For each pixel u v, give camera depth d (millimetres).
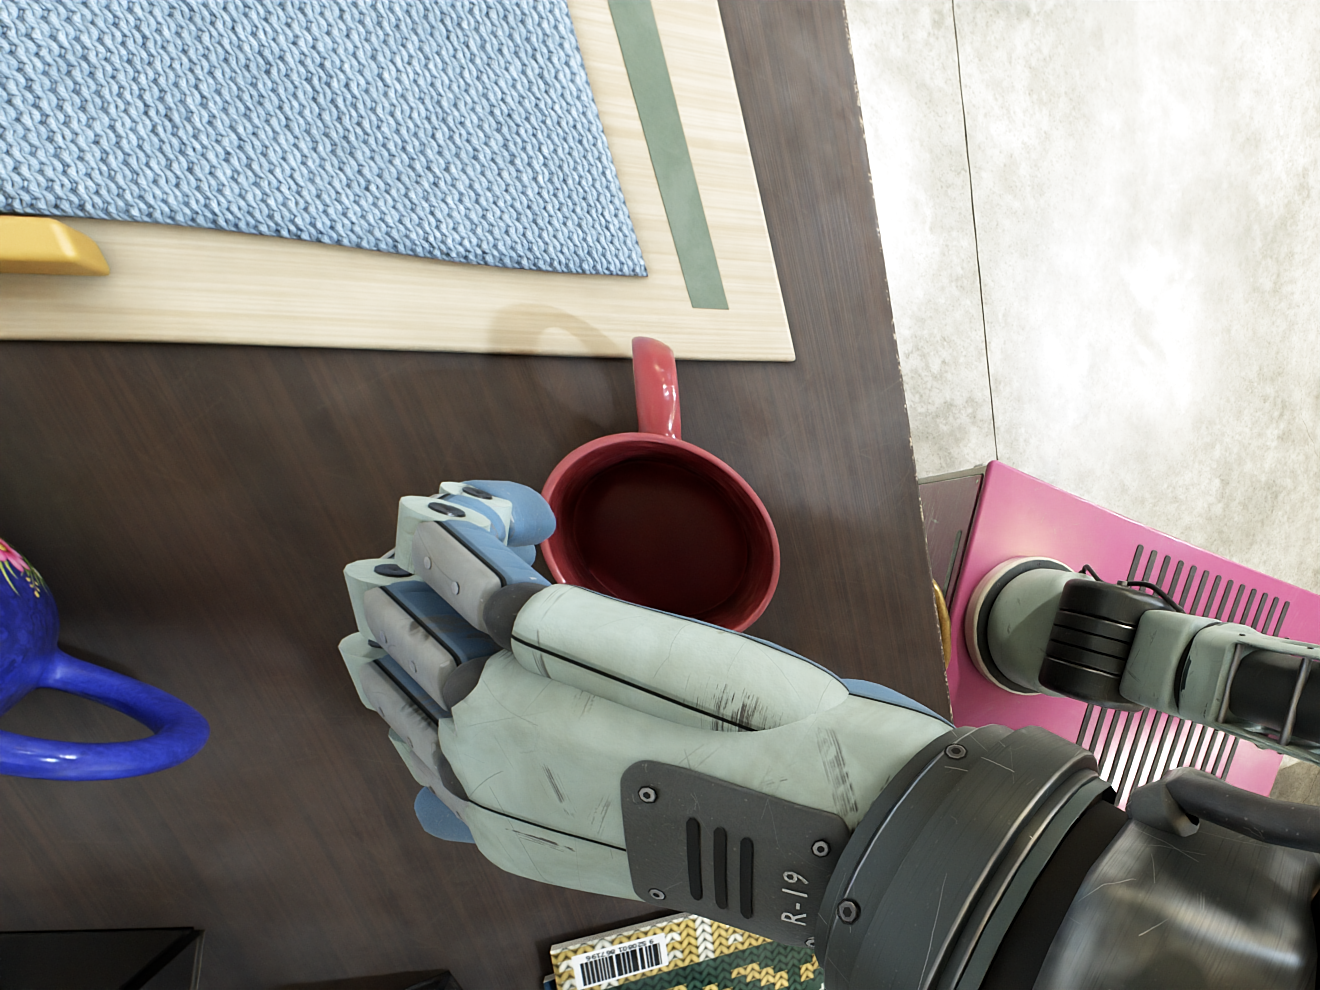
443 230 285
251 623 297
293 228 269
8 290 250
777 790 111
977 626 842
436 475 308
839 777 111
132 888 305
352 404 292
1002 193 1349
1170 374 1621
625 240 308
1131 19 1380
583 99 293
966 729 122
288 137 264
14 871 290
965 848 93
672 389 265
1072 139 1384
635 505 336
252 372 280
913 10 1217
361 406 293
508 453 315
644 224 312
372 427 296
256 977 330
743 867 115
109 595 280
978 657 859
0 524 265
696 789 112
